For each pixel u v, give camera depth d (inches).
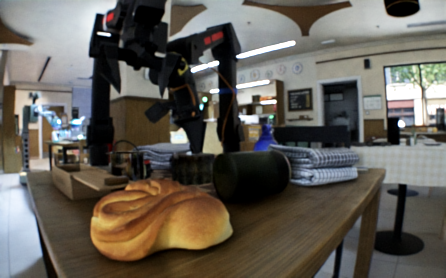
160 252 7.93
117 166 17.23
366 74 193.57
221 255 7.81
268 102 264.31
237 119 30.85
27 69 234.30
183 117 19.50
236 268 6.92
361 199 13.53
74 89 346.19
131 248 7.00
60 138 124.46
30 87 294.28
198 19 162.54
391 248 55.42
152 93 77.57
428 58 153.03
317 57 226.16
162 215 7.91
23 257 49.90
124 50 14.57
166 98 81.62
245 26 175.32
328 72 219.20
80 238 8.47
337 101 338.07
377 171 22.88
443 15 112.88
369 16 141.16
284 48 222.60
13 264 44.95
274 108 261.29
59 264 6.32
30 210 88.81
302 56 236.67
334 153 18.10
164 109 21.67
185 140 185.15
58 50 194.22
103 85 25.77
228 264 7.18
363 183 17.82
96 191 15.05
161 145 33.07
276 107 244.05
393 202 97.89
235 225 10.66
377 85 187.22
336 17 150.15
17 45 163.14
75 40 178.23
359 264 23.99
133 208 8.36
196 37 22.54
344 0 126.09
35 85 299.83
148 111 21.61
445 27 128.04
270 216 11.72
